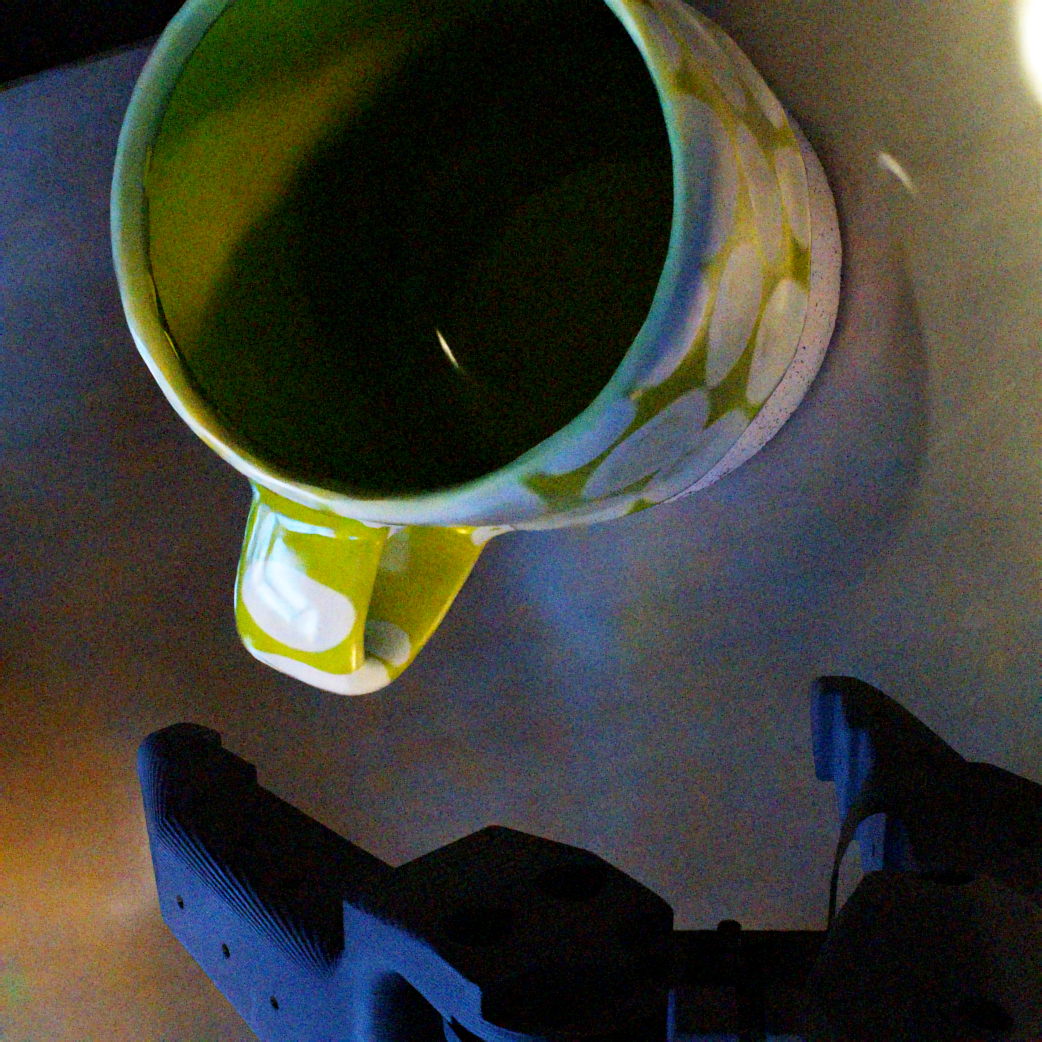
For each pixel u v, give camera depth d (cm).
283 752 44.4
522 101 42.0
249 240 37.4
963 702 40.4
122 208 33.9
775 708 41.4
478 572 43.2
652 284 41.3
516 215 42.1
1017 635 40.1
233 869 23.7
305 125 38.2
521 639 42.9
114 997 45.5
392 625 36.9
